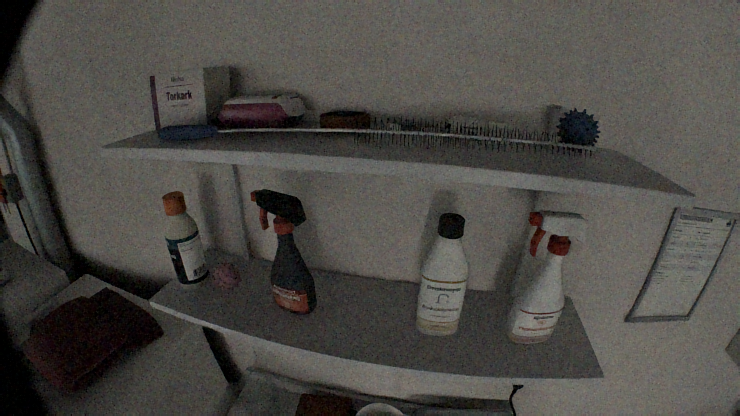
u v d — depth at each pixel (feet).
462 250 1.444
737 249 1.539
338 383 2.729
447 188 1.779
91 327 1.776
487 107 1.565
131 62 1.775
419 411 2.380
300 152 1.079
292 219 1.499
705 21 1.090
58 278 2.371
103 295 2.249
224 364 3.037
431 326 1.592
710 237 1.554
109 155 1.240
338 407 2.479
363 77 1.610
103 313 2.067
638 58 1.289
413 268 2.033
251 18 1.556
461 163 1.016
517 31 1.381
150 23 1.636
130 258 2.647
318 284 2.008
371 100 1.653
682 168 1.450
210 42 1.645
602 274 1.822
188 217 1.738
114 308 2.198
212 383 2.464
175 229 1.647
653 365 2.086
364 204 1.908
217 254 2.234
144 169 2.131
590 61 1.361
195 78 1.377
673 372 2.094
